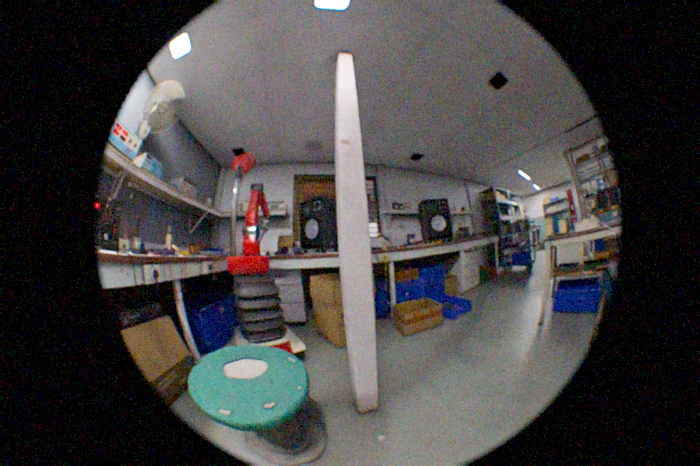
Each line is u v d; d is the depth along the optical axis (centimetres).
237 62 55.4
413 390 52.4
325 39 60.3
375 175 272.4
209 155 157.4
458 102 119.0
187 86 45.3
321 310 127.8
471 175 311.4
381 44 67.2
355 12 38.0
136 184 35.6
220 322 86.0
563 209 243.9
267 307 84.9
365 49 72.5
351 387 61.1
